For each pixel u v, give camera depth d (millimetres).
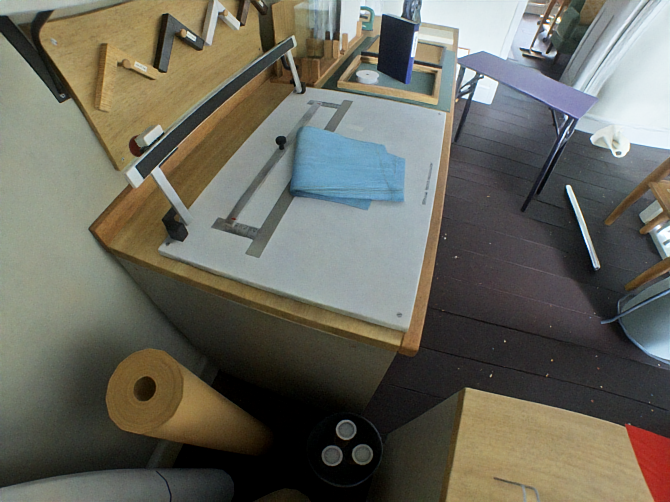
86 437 668
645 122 2454
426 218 637
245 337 739
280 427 1191
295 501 806
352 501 1021
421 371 1341
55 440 593
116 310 704
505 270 1667
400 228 620
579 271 1662
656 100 2321
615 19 2294
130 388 436
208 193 675
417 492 498
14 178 424
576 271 1662
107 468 757
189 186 717
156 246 608
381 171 712
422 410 1236
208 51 743
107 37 482
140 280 699
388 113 887
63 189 501
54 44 415
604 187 2154
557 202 2021
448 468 405
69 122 479
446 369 1343
